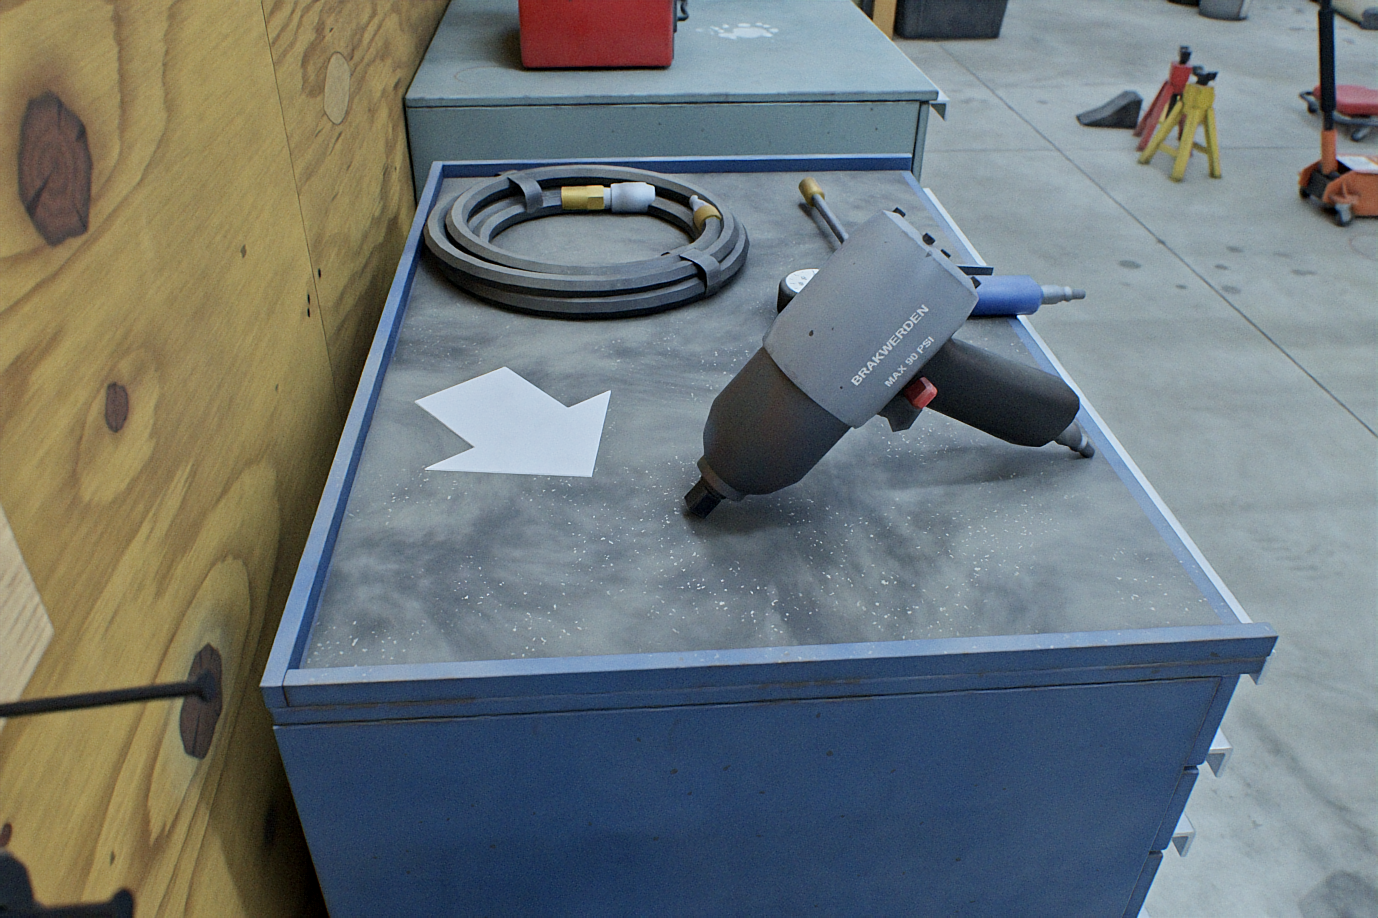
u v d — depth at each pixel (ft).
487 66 3.952
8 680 1.011
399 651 1.645
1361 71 15.647
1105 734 1.725
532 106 3.680
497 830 1.742
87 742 1.301
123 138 1.462
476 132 3.711
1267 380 8.059
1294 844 4.682
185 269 1.671
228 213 1.877
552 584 1.777
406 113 3.657
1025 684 1.644
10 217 1.169
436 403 2.239
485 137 3.723
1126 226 10.538
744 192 3.272
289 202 2.256
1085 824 1.855
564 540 1.873
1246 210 10.941
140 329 1.499
